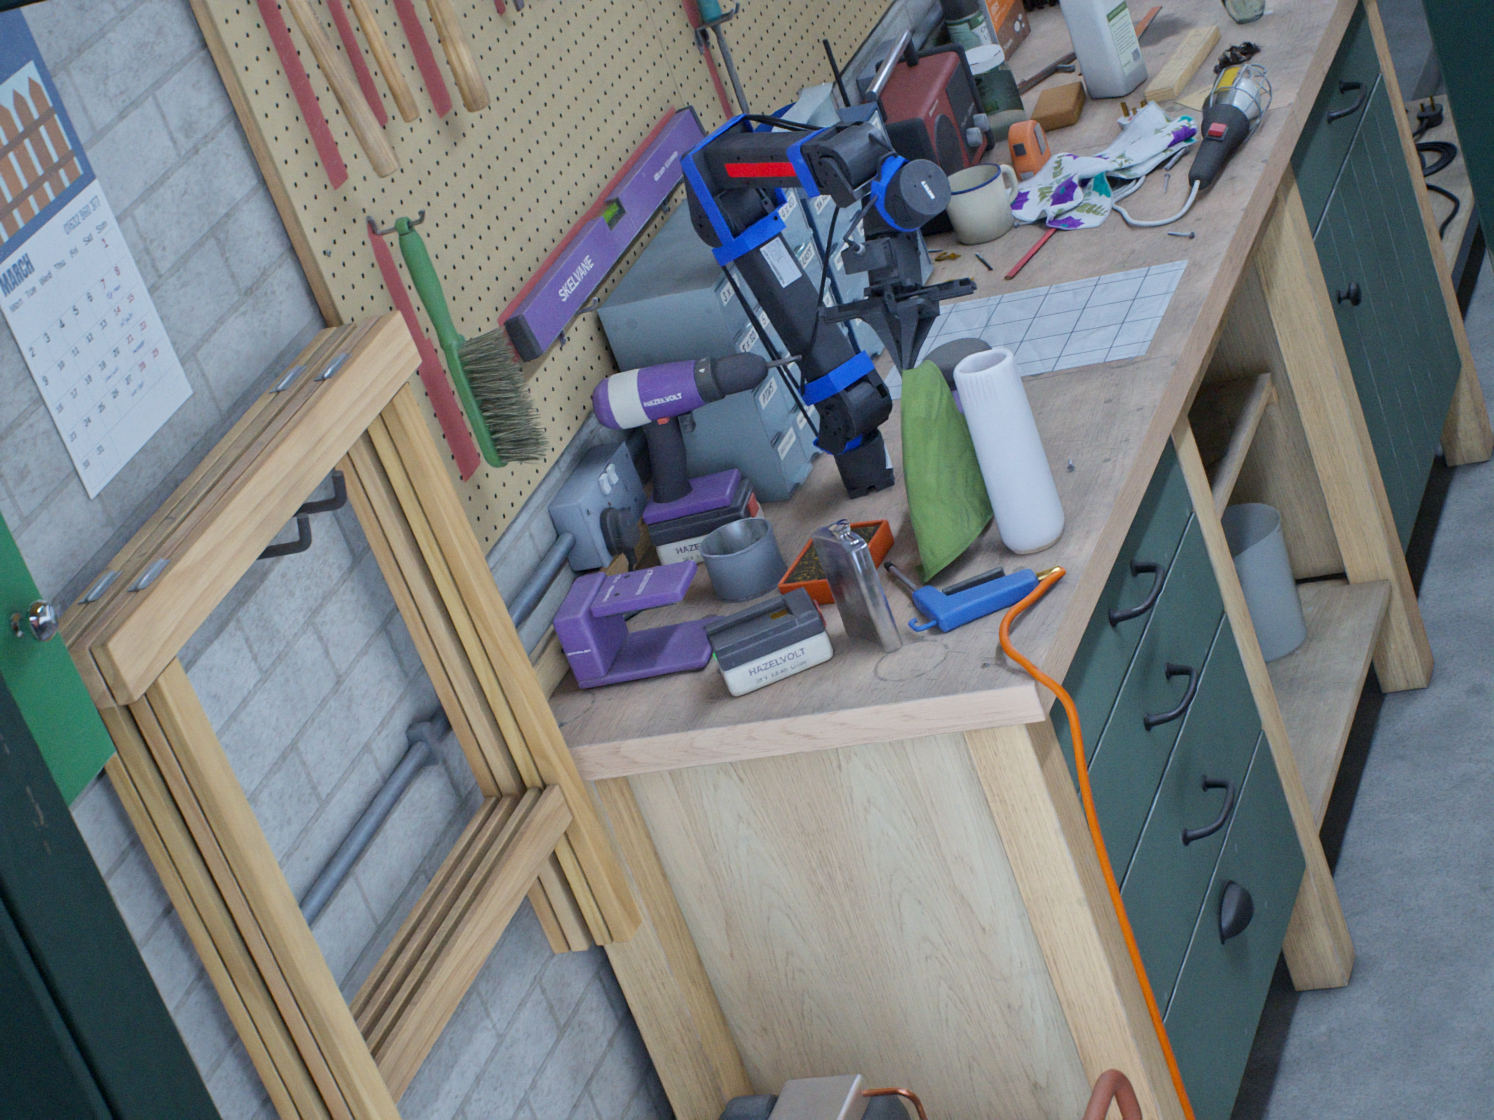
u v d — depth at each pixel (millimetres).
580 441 3953
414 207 3631
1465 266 6205
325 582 3416
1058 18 5276
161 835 3021
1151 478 3942
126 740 2976
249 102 3368
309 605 3384
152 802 3004
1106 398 3961
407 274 3598
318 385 3283
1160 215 4409
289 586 3356
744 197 3859
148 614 2939
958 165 4664
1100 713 3674
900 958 3756
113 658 2886
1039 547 3665
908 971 3762
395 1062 3184
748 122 3856
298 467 3186
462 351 3571
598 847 3591
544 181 3908
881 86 4591
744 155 3767
